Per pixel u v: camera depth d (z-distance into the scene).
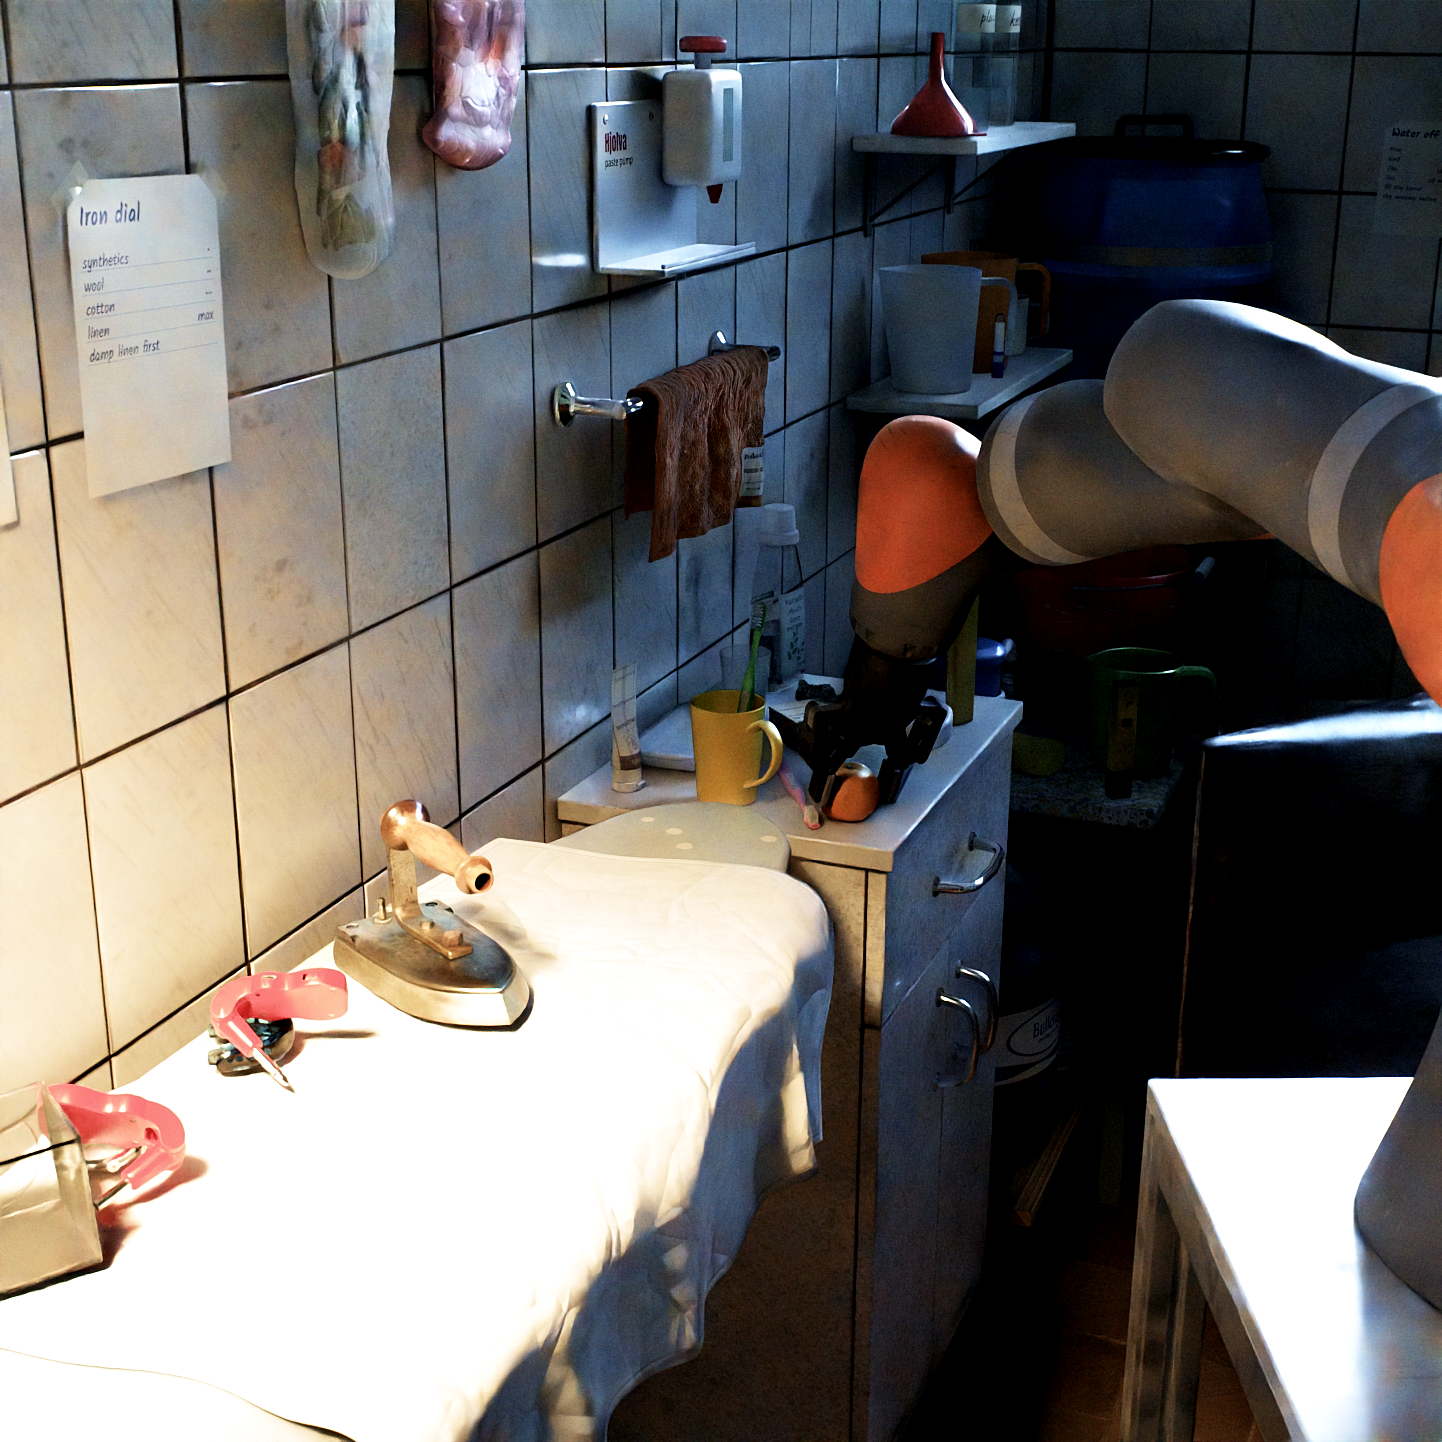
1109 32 3.257
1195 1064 2.510
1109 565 3.016
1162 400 1.308
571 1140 1.236
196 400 1.356
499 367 1.740
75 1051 1.328
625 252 1.924
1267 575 3.391
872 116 2.554
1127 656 2.750
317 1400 1.007
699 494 1.972
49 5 1.185
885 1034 1.916
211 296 1.357
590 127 1.841
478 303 1.693
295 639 1.504
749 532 2.339
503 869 1.647
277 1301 1.091
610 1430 2.169
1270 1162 1.222
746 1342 2.067
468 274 1.672
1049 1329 2.524
